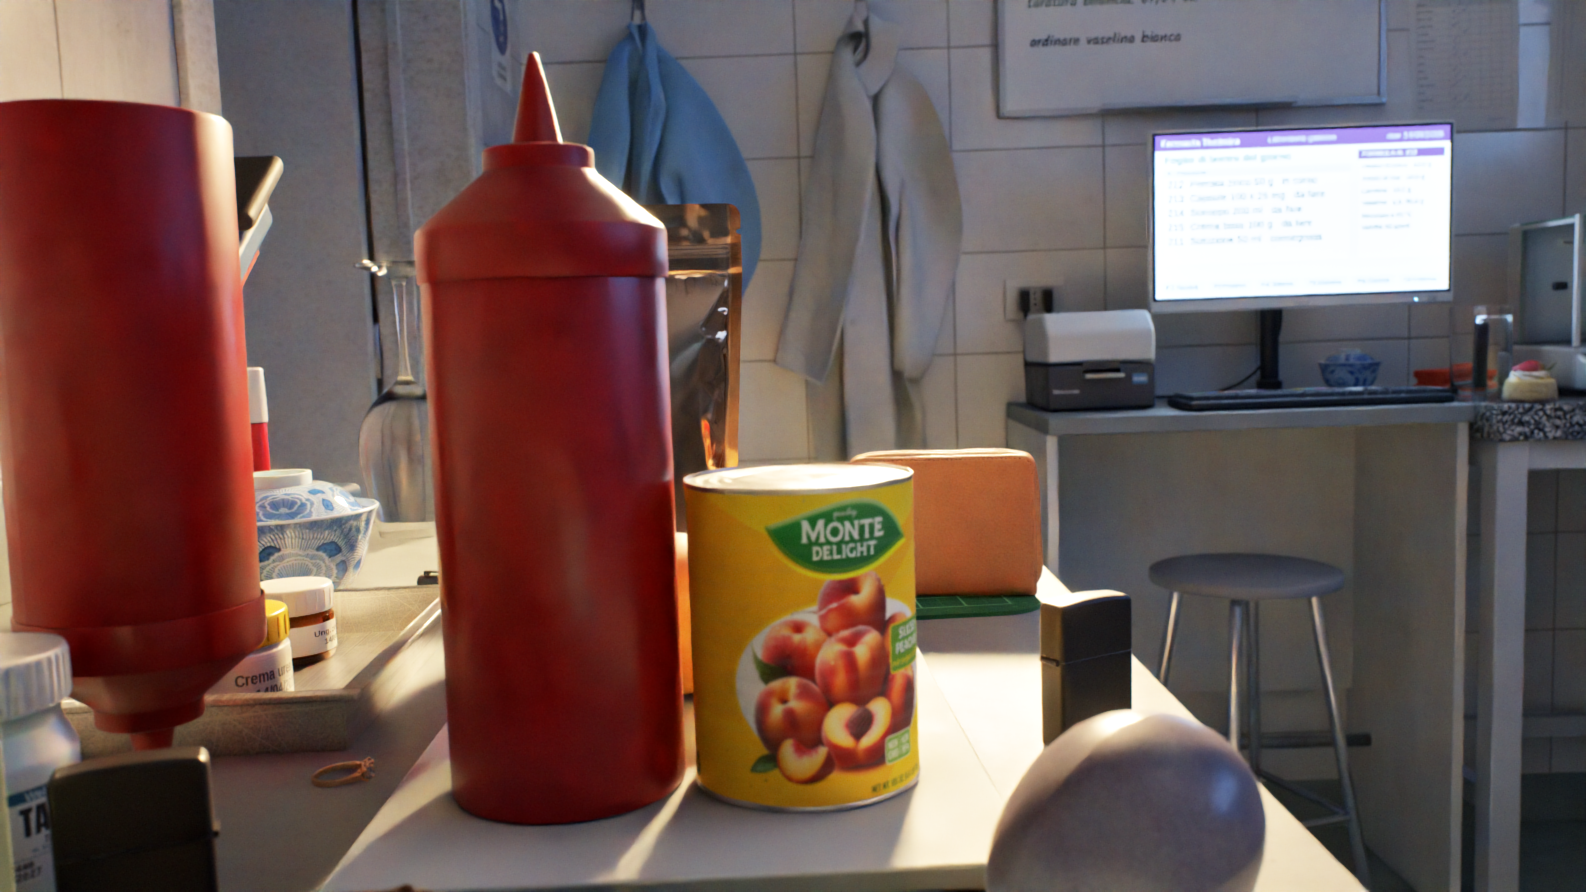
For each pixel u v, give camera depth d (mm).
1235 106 2449
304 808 443
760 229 2515
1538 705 2593
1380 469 2404
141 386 408
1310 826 2128
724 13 2485
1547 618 2575
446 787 428
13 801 354
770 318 2542
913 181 2473
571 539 383
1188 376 2539
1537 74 2470
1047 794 305
